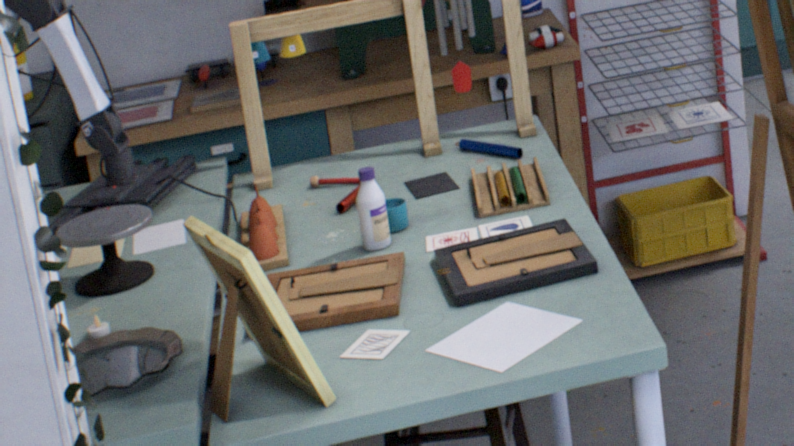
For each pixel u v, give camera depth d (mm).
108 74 5030
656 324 4873
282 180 3670
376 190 3143
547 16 5185
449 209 3333
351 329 2808
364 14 3647
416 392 2537
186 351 2684
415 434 3319
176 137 4582
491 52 4829
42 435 2204
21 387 2183
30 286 2157
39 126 4955
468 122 5332
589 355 2582
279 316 2453
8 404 2184
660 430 2639
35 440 2204
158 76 5067
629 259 5283
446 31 5172
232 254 2427
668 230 5200
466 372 2582
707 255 5228
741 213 5633
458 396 2520
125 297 2959
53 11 3341
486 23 4837
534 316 2752
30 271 2151
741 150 5580
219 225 3317
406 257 3103
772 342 4650
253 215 3225
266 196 3574
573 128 4849
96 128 3398
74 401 2283
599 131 5221
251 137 3626
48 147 4482
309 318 2822
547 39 4774
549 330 2690
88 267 3139
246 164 4645
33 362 2179
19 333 2166
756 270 3258
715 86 5134
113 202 3377
